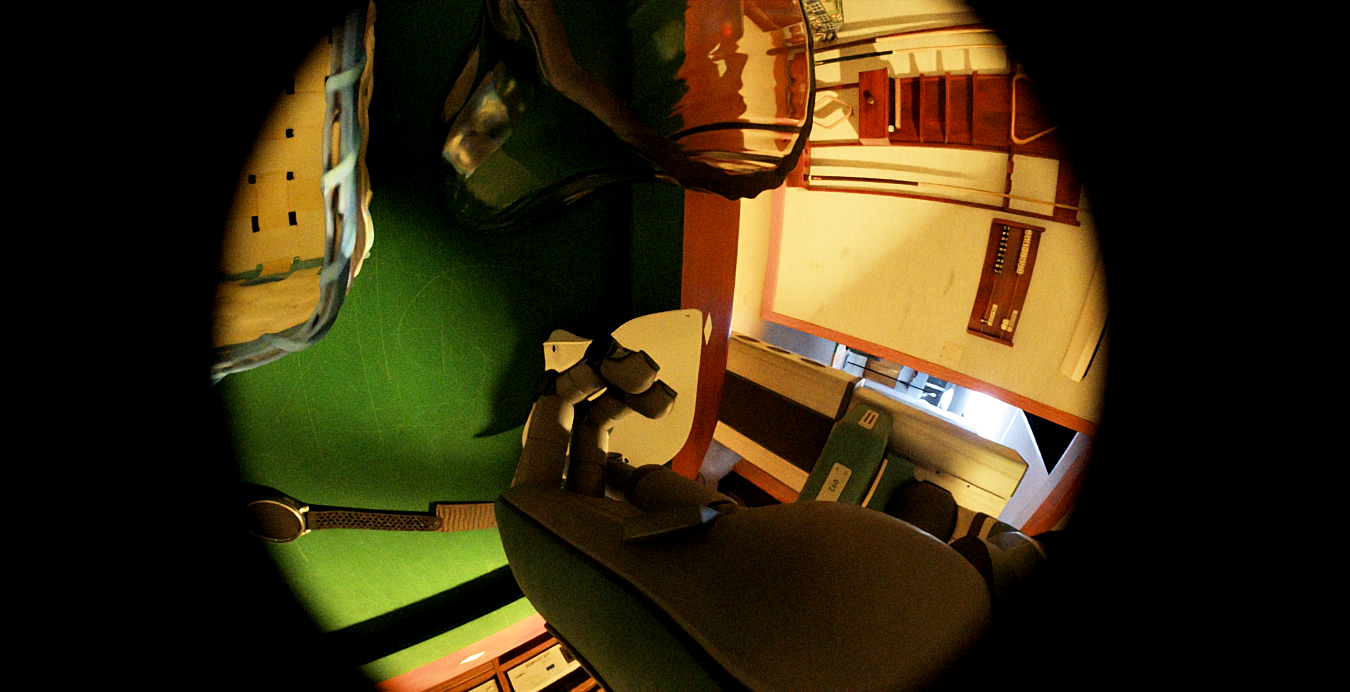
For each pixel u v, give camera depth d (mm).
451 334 184
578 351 238
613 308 272
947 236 986
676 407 257
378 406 156
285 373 107
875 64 960
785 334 2327
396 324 155
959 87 715
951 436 343
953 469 332
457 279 177
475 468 220
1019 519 1038
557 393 108
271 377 101
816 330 1658
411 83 113
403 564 182
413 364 169
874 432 326
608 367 99
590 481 98
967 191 826
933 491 277
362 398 147
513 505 57
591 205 227
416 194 142
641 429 257
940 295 1072
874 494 345
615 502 85
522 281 210
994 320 874
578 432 111
